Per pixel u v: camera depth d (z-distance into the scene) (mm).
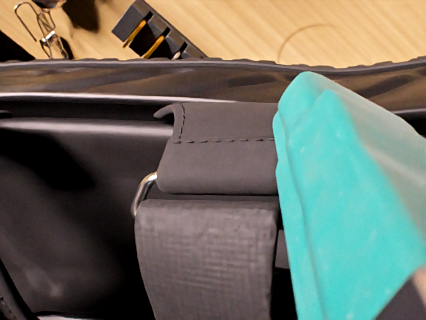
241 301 92
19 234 201
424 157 65
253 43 378
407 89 150
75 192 189
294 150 72
